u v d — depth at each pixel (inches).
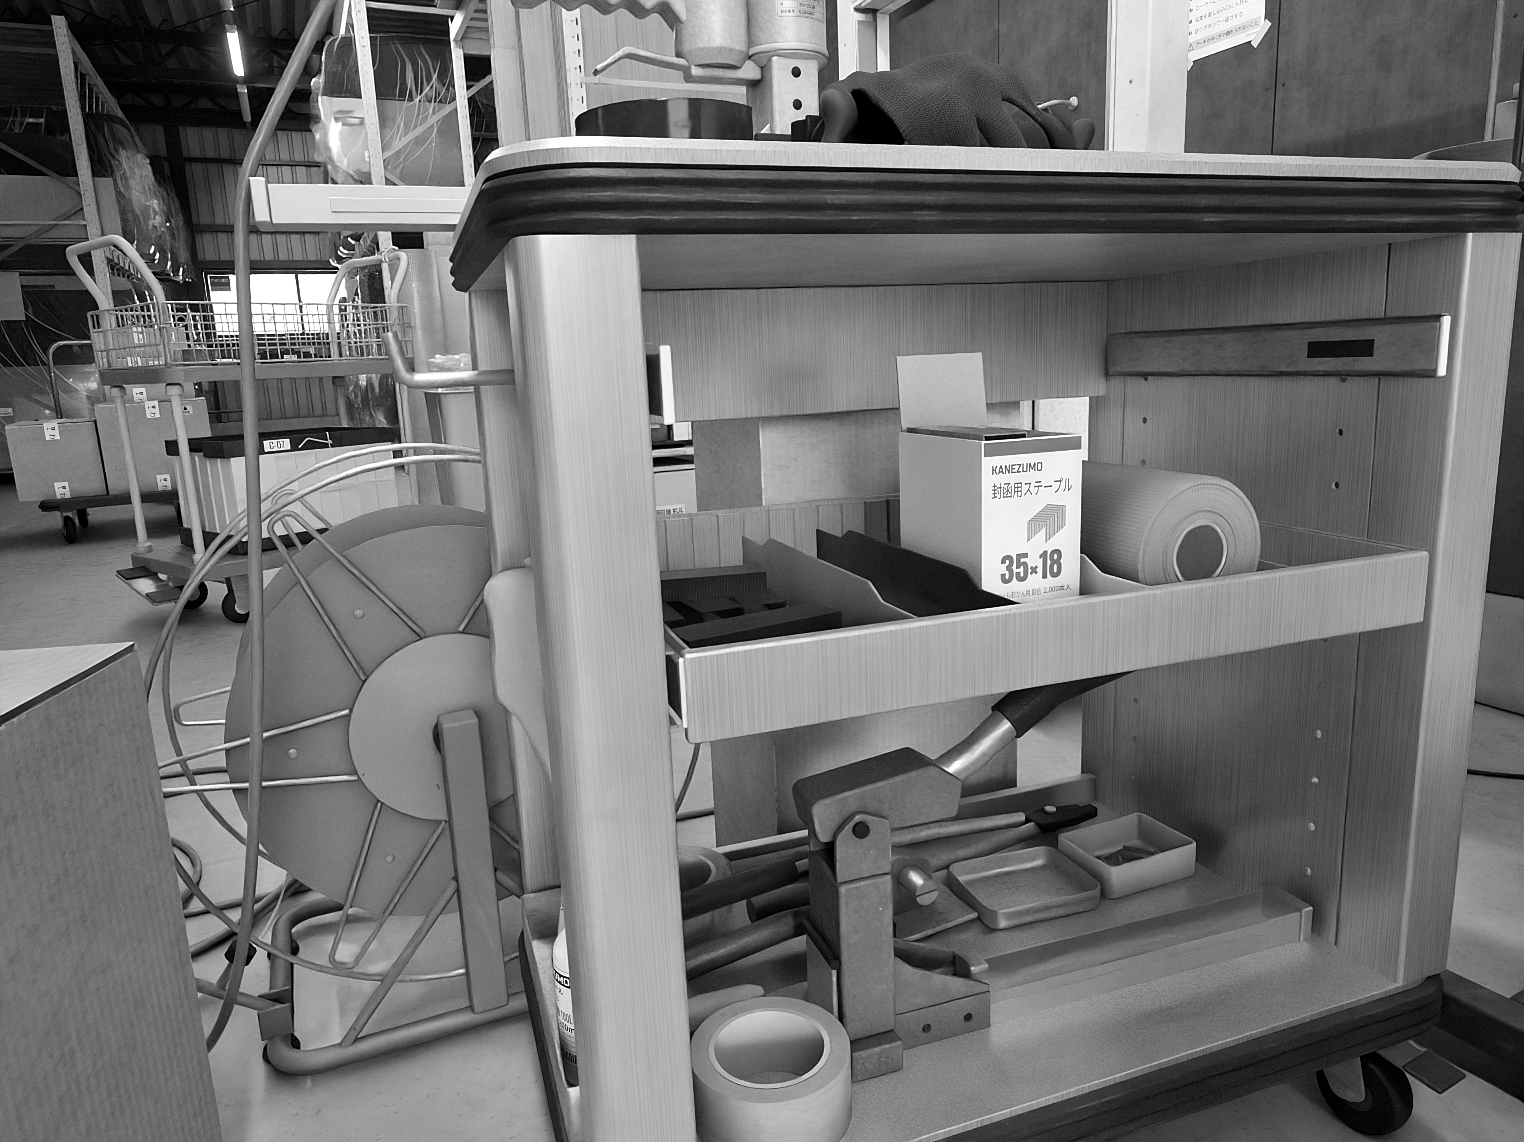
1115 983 32.53
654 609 21.83
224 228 454.33
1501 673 71.28
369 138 253.50
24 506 238.18
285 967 44.78
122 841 26.10
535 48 151.36
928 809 29.13
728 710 22.81
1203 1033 30.40
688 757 69.57
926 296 39.07
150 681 36.79
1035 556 28.79
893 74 25.39
